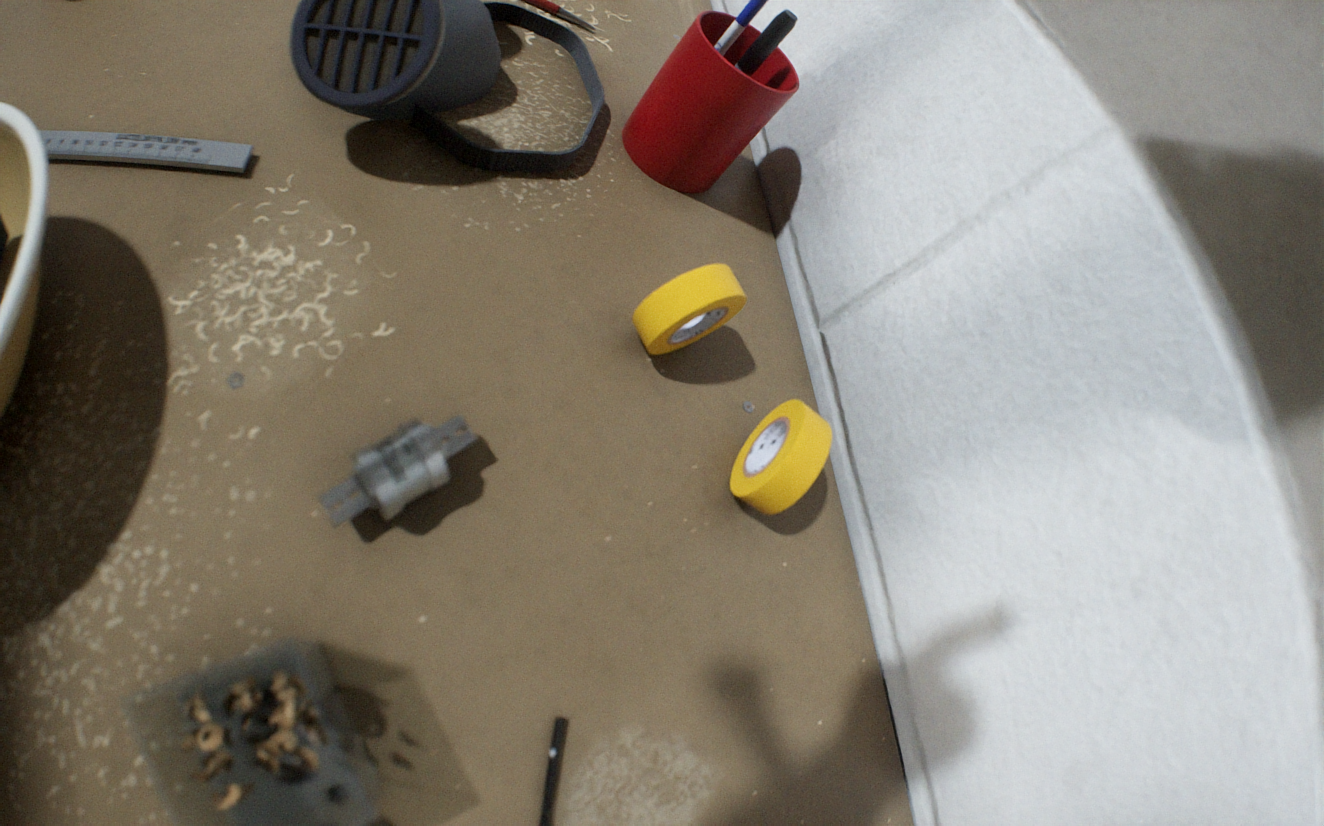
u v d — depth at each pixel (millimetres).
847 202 349
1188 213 188
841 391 350
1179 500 193
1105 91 212
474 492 205
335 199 196
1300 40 132
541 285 260
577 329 265
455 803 151
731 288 262
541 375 244
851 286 345
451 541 192
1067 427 235
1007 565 256
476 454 211
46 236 85
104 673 79
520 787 170
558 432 240
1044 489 243
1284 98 145
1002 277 263
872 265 331
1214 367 182
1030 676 240
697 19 269
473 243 241
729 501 288
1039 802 225
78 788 53
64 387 90
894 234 318
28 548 67
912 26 303
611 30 375
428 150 238
